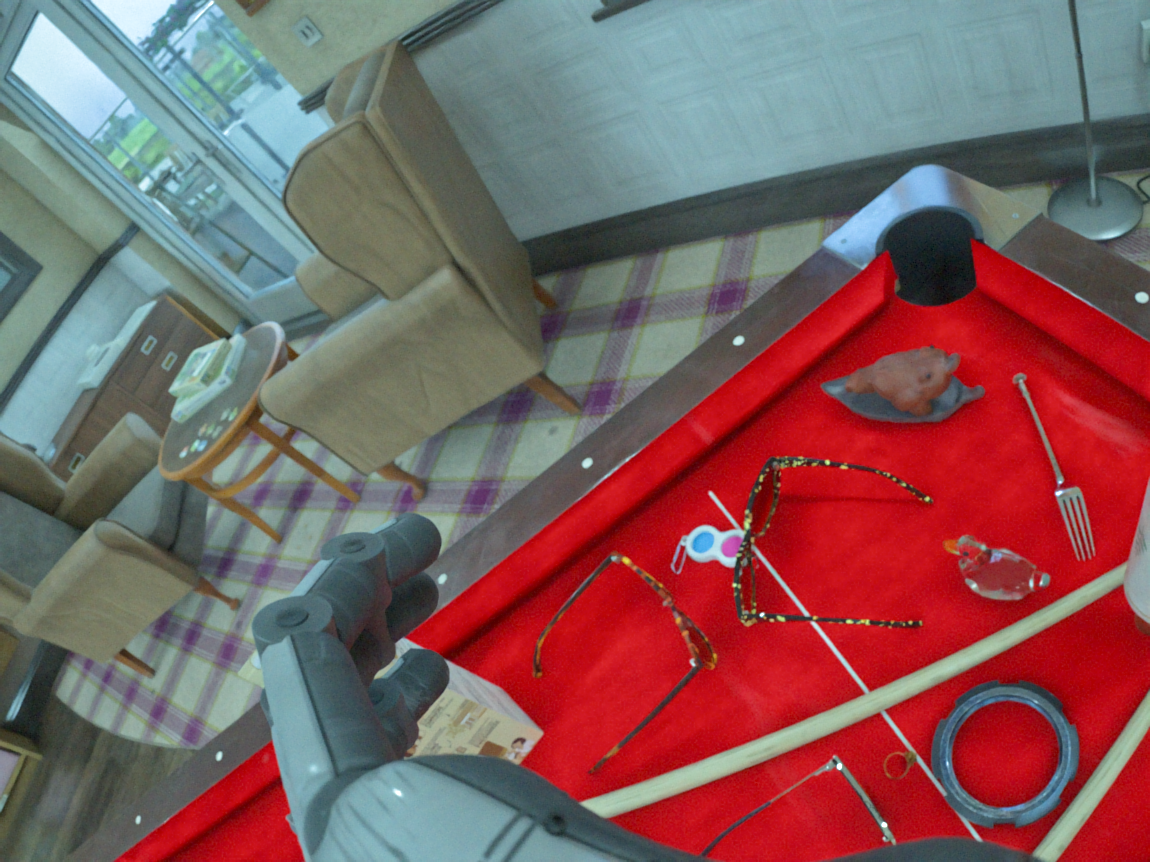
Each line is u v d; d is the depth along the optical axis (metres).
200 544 2.336
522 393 2.196
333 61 1.945
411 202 1.458
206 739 2.081
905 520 0.539
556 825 0.073
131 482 2.492
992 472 0.518
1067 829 0.345
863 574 0.534
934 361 0.540
